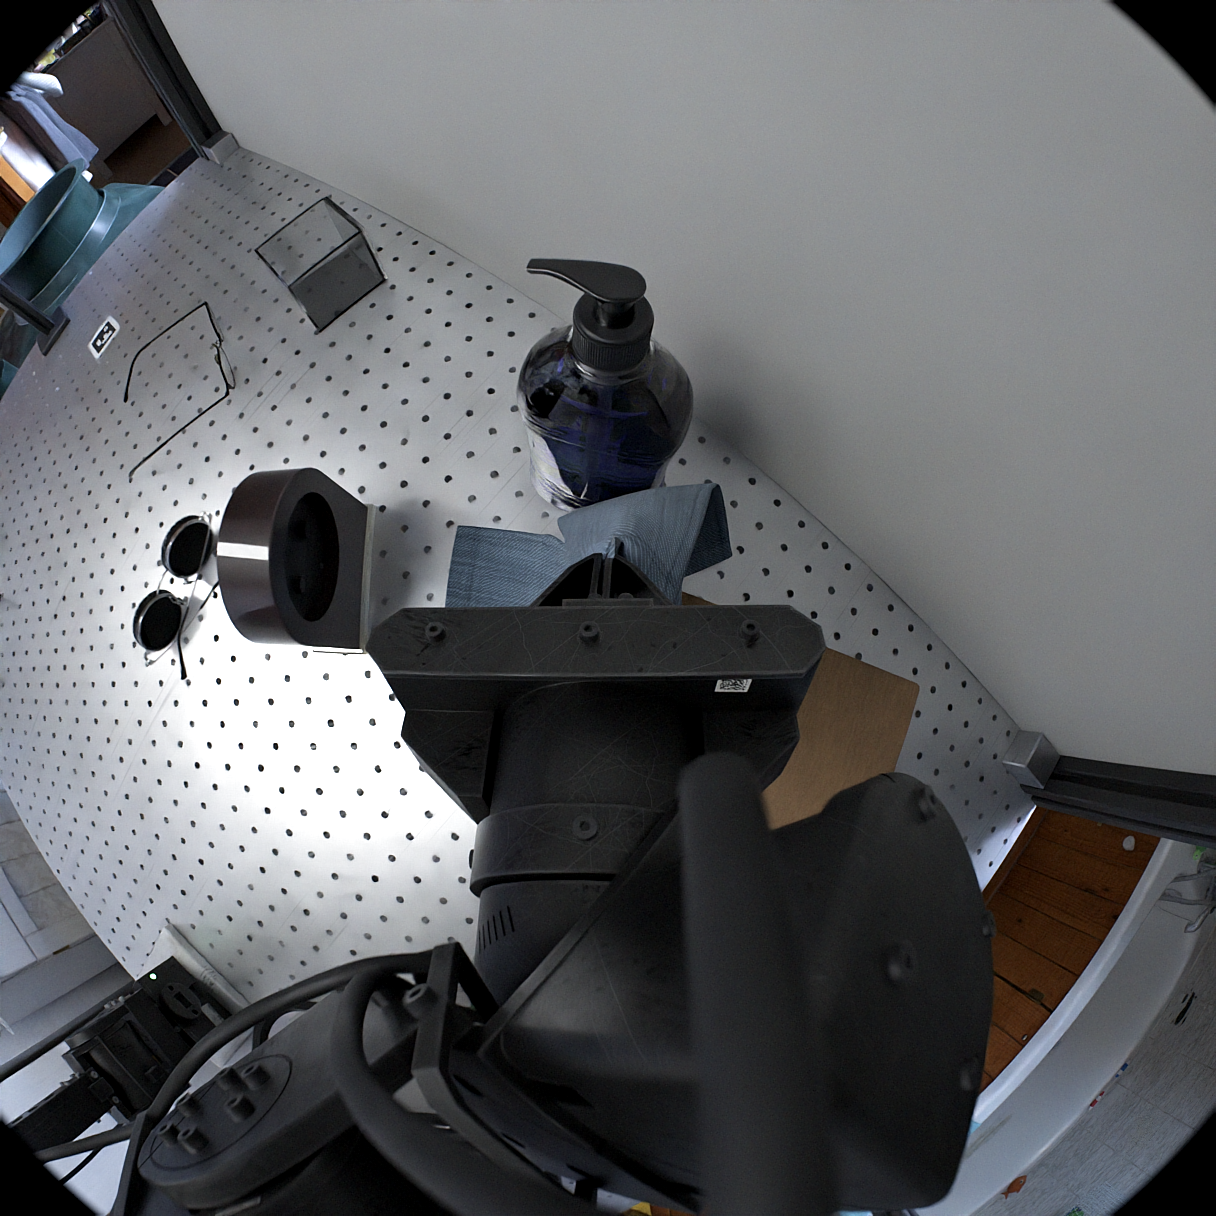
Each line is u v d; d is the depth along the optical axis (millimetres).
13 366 497
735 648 129
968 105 95
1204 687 181
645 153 214
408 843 388
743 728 151
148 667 388
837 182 165
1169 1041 488
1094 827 893
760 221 213
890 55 96
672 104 175
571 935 84
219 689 390
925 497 300
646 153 214
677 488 286
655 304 332
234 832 379
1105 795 303
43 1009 447
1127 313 111
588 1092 54
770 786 399
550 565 401
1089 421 162
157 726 383
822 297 231
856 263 198
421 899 384
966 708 418
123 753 378
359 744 393
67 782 368
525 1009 67
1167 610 184
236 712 390
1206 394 99
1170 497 145
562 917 105
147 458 375
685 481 424
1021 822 411
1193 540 145
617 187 250
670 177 221
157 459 405
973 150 110
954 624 386
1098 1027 750
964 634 384
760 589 418
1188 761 223
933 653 421
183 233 431
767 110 152
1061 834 984
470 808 148
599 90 186
